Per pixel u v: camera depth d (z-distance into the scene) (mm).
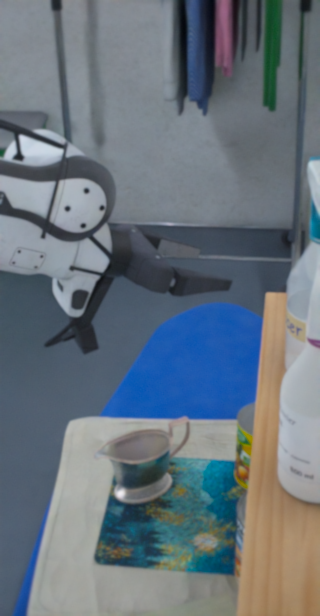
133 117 3695
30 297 3529
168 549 1352
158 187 3836
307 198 3510
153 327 3350
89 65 3610
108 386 3098
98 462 1502
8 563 2522
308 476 949
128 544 1362
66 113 3361
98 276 1333
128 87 3636
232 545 1354
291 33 3452
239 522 1244
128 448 1436
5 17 3556
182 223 3662
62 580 1317
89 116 3715
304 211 3807
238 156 3724
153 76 3601
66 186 1165
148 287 1345
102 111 3699
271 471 1007
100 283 1359
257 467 1013
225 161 3742
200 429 1554
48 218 1172
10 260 1266
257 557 915
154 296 3505
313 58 3488
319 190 1013
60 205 1169
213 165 3757
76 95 3677
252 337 1754
